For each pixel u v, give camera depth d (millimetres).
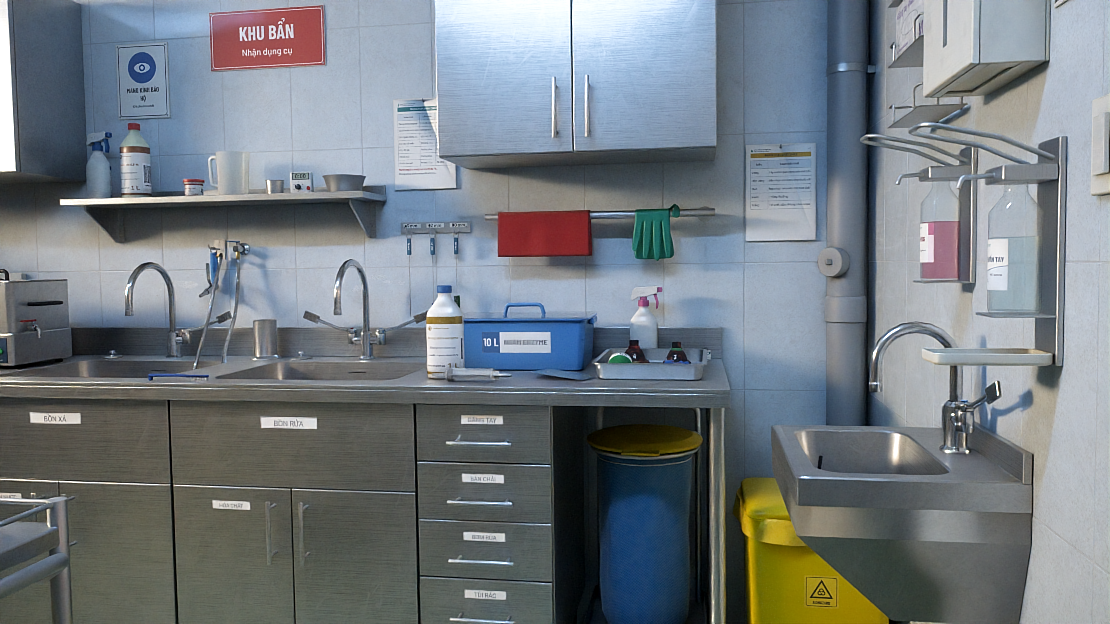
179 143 2887
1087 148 1118
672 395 2005
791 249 2570
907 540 1339
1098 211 1088
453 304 2225
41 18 2742
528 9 2342
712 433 2038
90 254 2966
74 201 2742
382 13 2743
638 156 2459
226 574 2259
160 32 2876
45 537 1104
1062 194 1181
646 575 2235
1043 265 1236
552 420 2108
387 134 2762
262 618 2249
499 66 2365
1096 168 1060
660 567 2238
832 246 2442
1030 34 1236
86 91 2934
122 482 2302
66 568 1137
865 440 1723
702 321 2626
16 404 2338
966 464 1428
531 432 2098
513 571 2125
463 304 2751
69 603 1141
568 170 2670
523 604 2126
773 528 2054
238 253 2824
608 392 2030
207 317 2756
